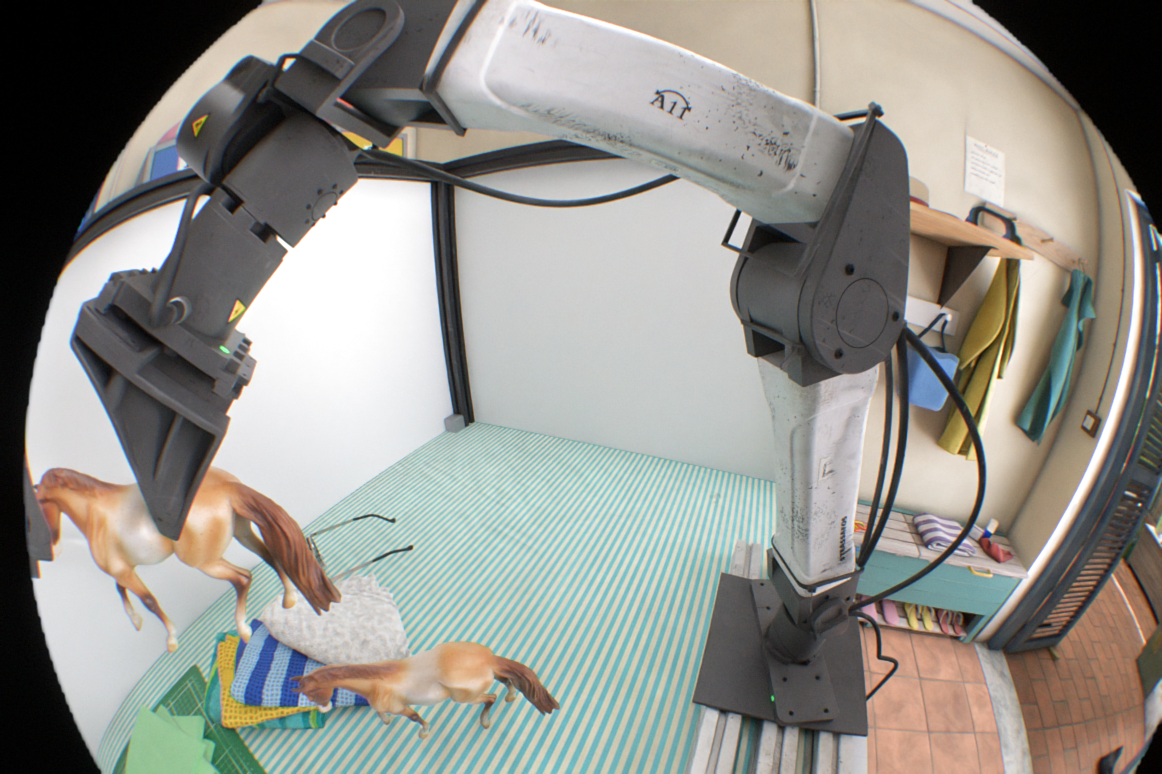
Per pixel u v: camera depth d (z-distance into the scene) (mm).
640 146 129
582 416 876
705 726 329
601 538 625
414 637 438
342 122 92
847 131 112
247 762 237
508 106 106
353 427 669
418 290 734
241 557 464
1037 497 1033
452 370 896
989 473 1145
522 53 88
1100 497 712
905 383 179
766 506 715
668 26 732
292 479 553
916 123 667
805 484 234
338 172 113
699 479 789
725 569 572
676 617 494
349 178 122
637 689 403
